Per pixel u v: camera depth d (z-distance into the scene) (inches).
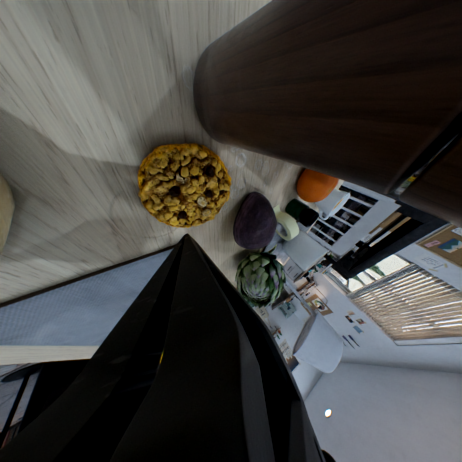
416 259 56.12
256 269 8.68
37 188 2.66
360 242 50.04
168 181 3.77
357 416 66.01
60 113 2.22
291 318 147.96
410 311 63.08
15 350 5.08
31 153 2.33
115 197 3.61
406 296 63.43
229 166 4.95
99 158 2.91
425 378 59.79
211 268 2.28
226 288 2.07
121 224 4.19
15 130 2.08
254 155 5.20
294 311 142.96
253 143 2.24
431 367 60.35
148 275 6.24
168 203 4.12
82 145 2.63
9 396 48.69
